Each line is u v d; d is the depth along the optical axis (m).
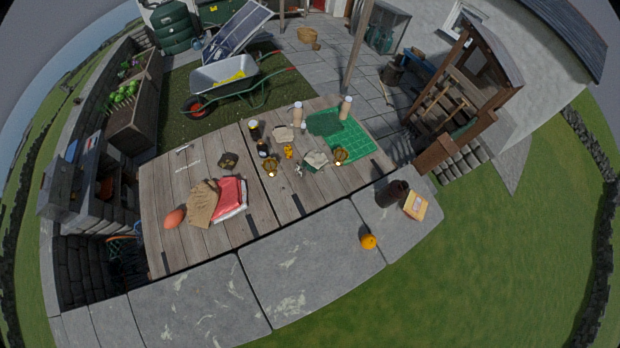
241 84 1.741
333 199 0.893
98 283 0.797
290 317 0.622
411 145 2.180
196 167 0.890
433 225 0.852
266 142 0.998
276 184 0.897
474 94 1.206
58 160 0.518
